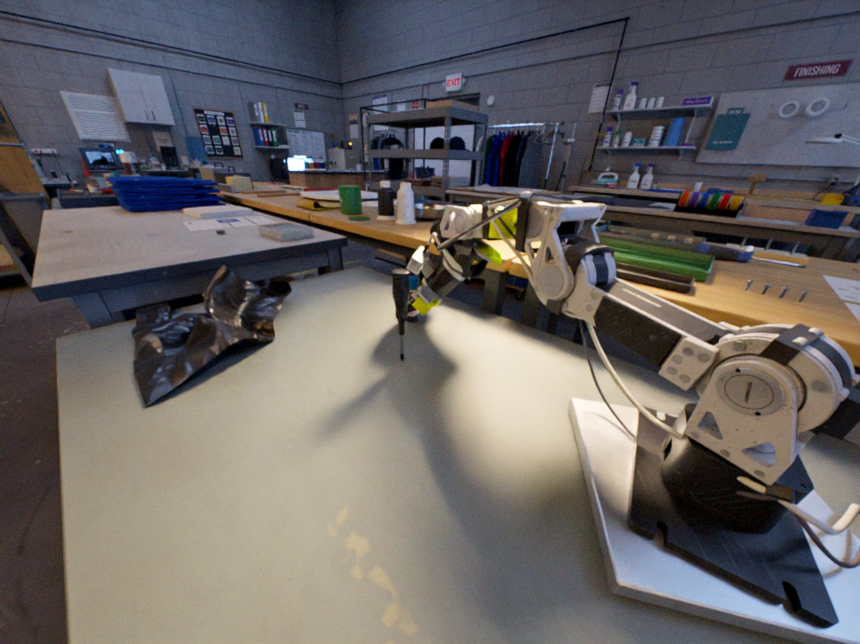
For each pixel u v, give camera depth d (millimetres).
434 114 2621
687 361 257
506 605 230
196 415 390
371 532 273
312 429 376
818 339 219
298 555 255
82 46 3983
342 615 222
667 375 273
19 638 749
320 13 5792
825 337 224
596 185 3658
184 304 1832
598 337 2233
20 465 1173
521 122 4379
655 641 214
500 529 279
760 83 2838
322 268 1298
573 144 4040
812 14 2525
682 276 537
